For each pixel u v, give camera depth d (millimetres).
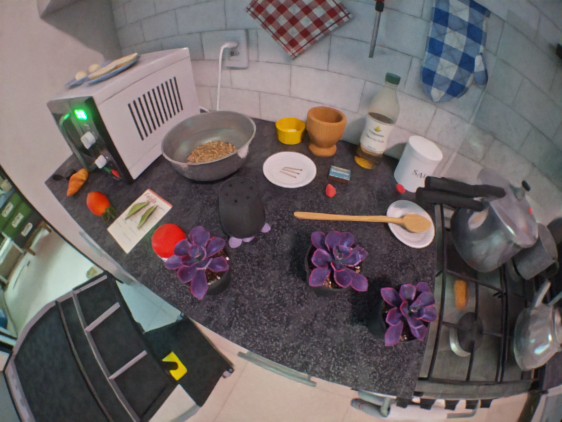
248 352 366
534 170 305
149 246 400
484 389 194
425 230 388
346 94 507
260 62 533
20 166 418
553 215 306
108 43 566
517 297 282
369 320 302
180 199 476
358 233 419
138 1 439
